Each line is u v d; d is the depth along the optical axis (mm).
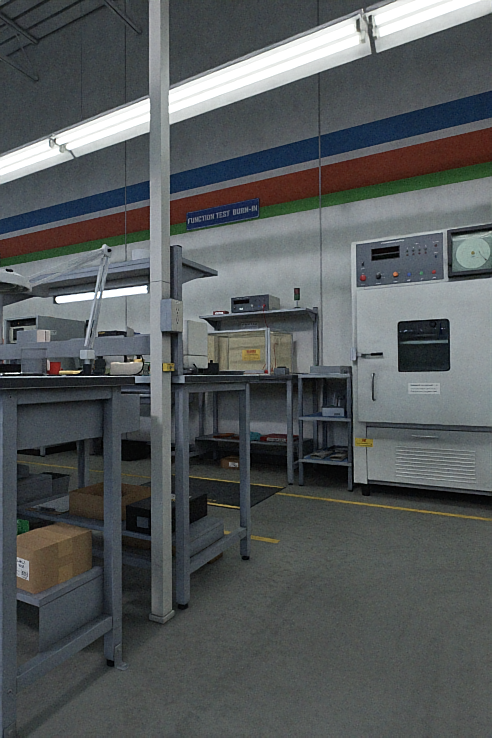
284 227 4581
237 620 1682
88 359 1532
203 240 5031
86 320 5538
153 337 1709
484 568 2113
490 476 2967
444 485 3095
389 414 3214
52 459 4993
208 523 2044
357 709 1231
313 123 4453
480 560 2204
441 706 1239
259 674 1378
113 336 5216
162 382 1690
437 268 3132
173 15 5268
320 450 4097
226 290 4885
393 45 2551
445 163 3891
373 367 3270
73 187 5994
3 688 1094
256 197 4731
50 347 2091
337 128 4340
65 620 1305
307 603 1803
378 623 1654
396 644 1525
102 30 5790
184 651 1496
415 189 4002
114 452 1434
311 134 4461
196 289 5065
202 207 5042
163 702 1263
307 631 1606
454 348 3025
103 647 1522
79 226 5930
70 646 1273
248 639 1561
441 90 3916
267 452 4537
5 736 1093
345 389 4268
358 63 4254
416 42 4017
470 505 3123
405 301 3174
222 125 4938
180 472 1773
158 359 1696
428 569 2107
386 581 1989
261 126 4717
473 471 3014
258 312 4313
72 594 1328
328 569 2116
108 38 5740
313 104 4456
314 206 4434
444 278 3113
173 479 3957
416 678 1354
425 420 3103
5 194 6649
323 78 4412
